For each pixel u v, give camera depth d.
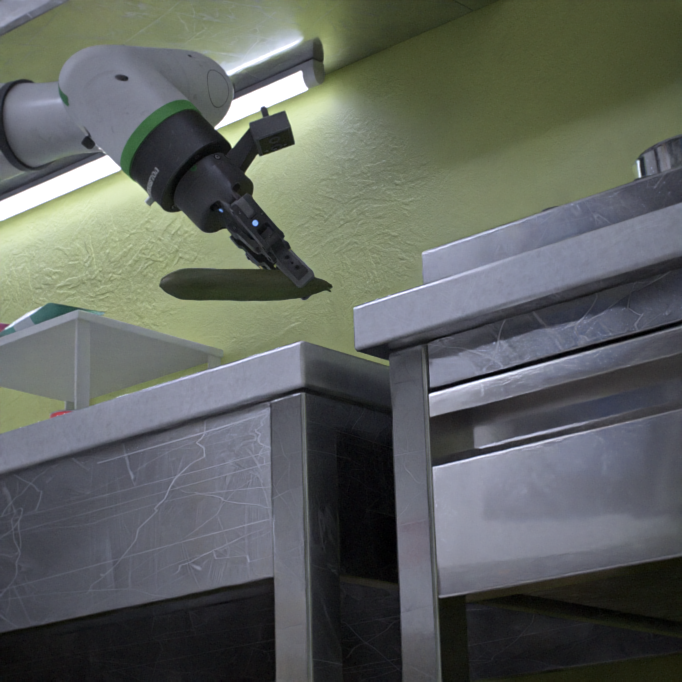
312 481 1.501
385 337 1.513
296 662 1.461
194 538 1.572
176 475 1.604
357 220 2.507
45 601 1.687
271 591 2.415
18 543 1.731
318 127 2.596
